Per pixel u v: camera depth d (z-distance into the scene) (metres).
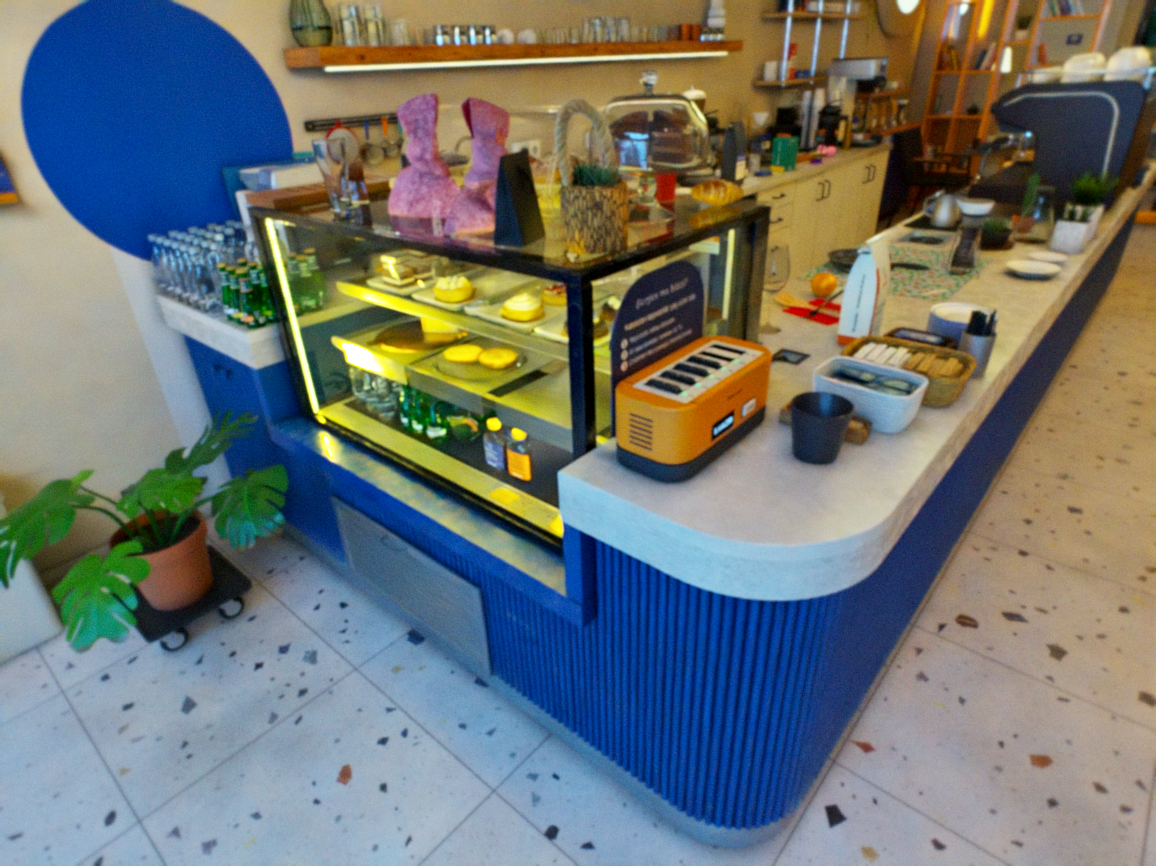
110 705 1.921
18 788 1.705
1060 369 3.646
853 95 5.168
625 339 1.185
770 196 4.058
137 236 2.262
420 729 1.812
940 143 7.175
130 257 2.265
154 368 2.423
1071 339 3.421
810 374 1.558
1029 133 2.674
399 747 1.767
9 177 1.976
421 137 1.484
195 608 2.098
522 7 3.156
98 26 2.026
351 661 2.030
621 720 1.508
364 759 1.740
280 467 1.900
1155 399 3.303
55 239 2.100
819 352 1.670
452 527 1.596
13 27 1.889
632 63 3.834
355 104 2.692
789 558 1.033
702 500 1.132
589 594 1.360
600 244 1.196
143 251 2.288
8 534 1.739
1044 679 1.878
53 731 1.851
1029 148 5.668
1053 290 2.018
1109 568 2.261
